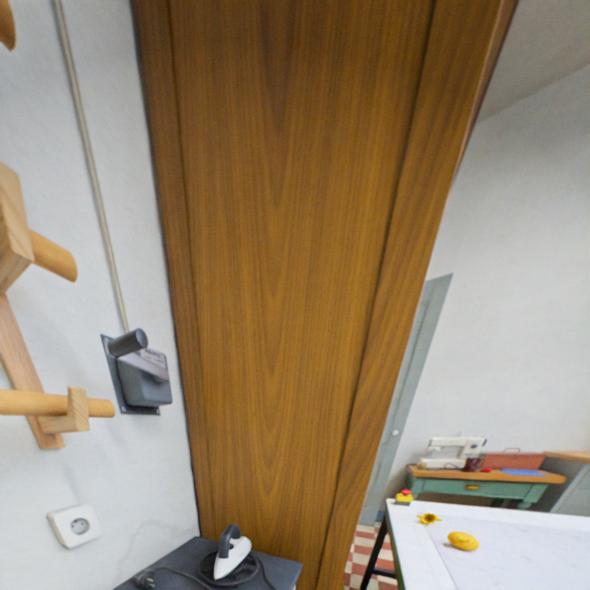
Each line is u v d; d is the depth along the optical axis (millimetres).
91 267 407
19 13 286
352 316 399
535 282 1540
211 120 384
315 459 539
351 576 1780
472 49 252
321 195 357
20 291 337
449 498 2291
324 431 503
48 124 326
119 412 509
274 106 343
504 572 639
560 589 567
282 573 592
